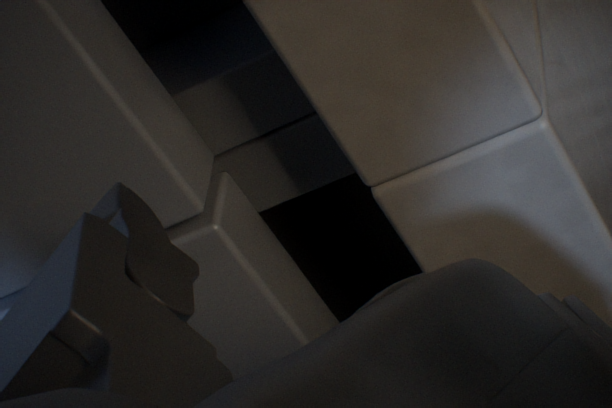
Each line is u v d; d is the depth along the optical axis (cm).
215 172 28.9
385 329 12.7
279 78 27.1
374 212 32.7
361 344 12.4
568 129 24.8
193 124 28.1
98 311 14.5
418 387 12.0
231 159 28.6
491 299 14.5
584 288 25.8
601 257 25.2
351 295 34.6
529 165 23.9
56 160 26.2
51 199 26.9
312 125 27.8
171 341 15.5
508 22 23.1
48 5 24.0
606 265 25.3
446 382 12.2
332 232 33.2
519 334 14.0
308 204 32.7
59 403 8.9
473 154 23.9
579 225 24.7
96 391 9.6
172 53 29.1
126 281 16.1
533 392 12.9
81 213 27.1
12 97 25.3
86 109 25.4
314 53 22.7
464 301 13.9
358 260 33.8
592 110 27.9
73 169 26.3
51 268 16.6
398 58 22.6
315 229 33.2
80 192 26.7
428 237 25.2
